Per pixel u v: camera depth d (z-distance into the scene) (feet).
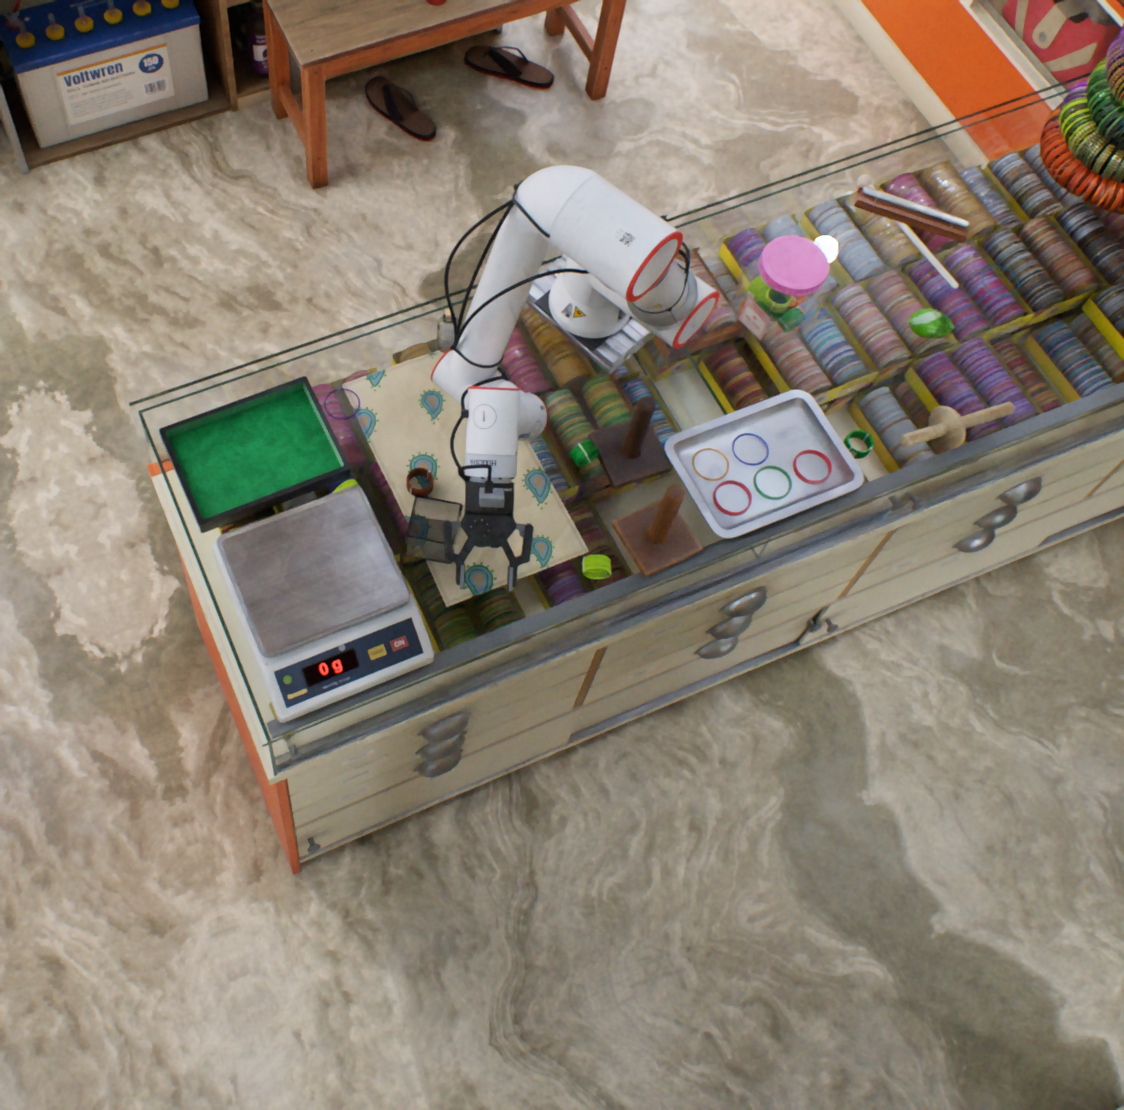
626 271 6.206
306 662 7.050
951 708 10.586
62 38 12.134
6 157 12.893
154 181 12.811
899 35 13.433
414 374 8.177
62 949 9.580
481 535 7.027
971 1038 9.487
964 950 9.753
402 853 9.943
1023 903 9.919
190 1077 9.224
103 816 10.013
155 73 12.644
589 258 6.308
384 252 12.498
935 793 10.271
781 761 10.347
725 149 13.185
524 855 9.961
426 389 8.133
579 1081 9.277
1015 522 9.835
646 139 13.220
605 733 10.407
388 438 7.971
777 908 9.842
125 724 10.339
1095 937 9.827
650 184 12.958
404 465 7.889
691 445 7.991
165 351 11.924
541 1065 9.315
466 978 9.557
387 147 13.087
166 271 12.328
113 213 12.620
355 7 11.685
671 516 7.359
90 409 11.627
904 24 13.314
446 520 7.062
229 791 10.121
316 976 9.537
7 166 12.842
